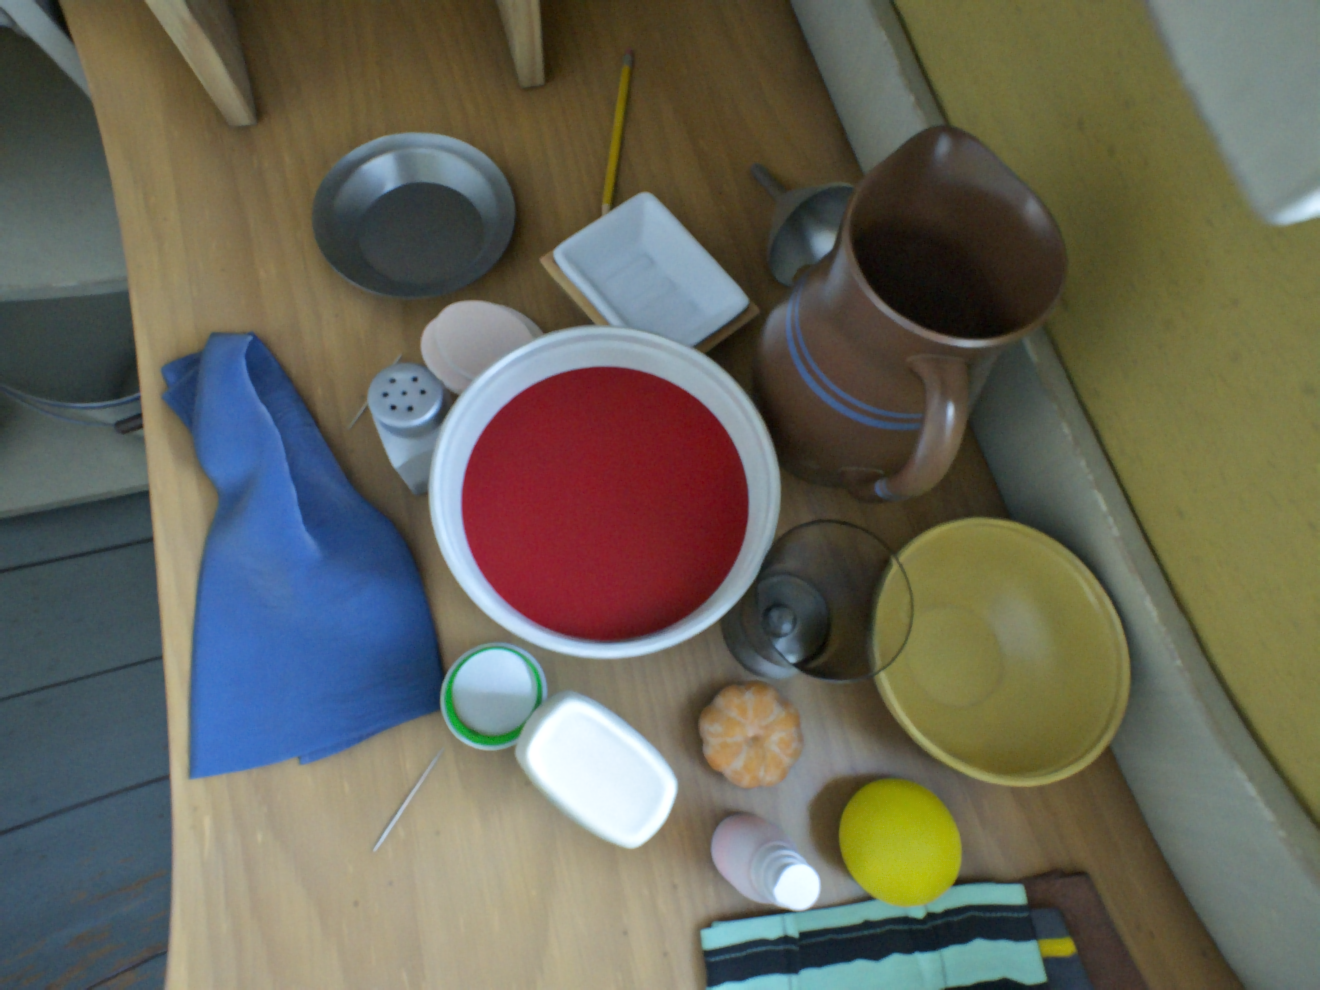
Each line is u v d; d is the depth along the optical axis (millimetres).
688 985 425
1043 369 467
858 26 572
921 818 404
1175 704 425
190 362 508
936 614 497
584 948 426
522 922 428
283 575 449
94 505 1364
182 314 525
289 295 537
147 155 562
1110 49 398
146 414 501
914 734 413
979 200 389
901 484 371
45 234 841
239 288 535
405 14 626
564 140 601
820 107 635
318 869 427
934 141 378
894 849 399
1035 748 447
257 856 427
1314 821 403
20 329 1155
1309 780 396
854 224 388
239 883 422
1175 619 423
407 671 457
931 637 492
